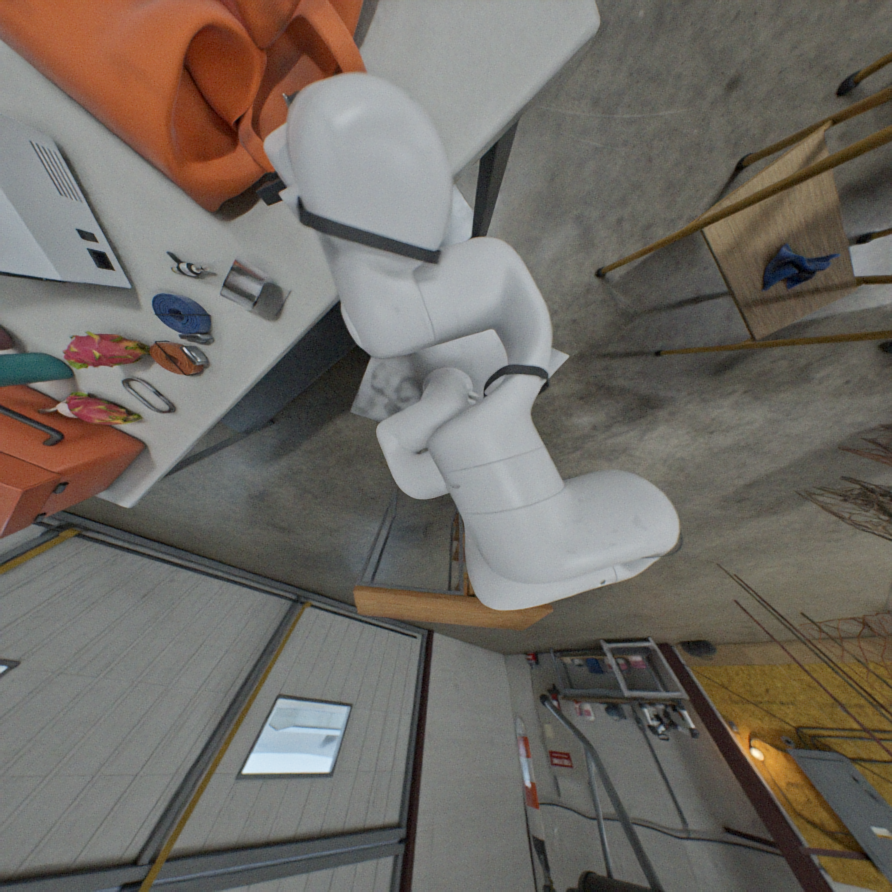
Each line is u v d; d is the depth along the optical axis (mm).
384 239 127
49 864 1707
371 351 202
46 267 354
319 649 3570
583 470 1810
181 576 3031
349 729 3258
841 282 774
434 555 2847
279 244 395
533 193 903
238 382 566
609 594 3282
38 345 535
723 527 2161
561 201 912
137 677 2391
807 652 3899
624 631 4308
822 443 1532
